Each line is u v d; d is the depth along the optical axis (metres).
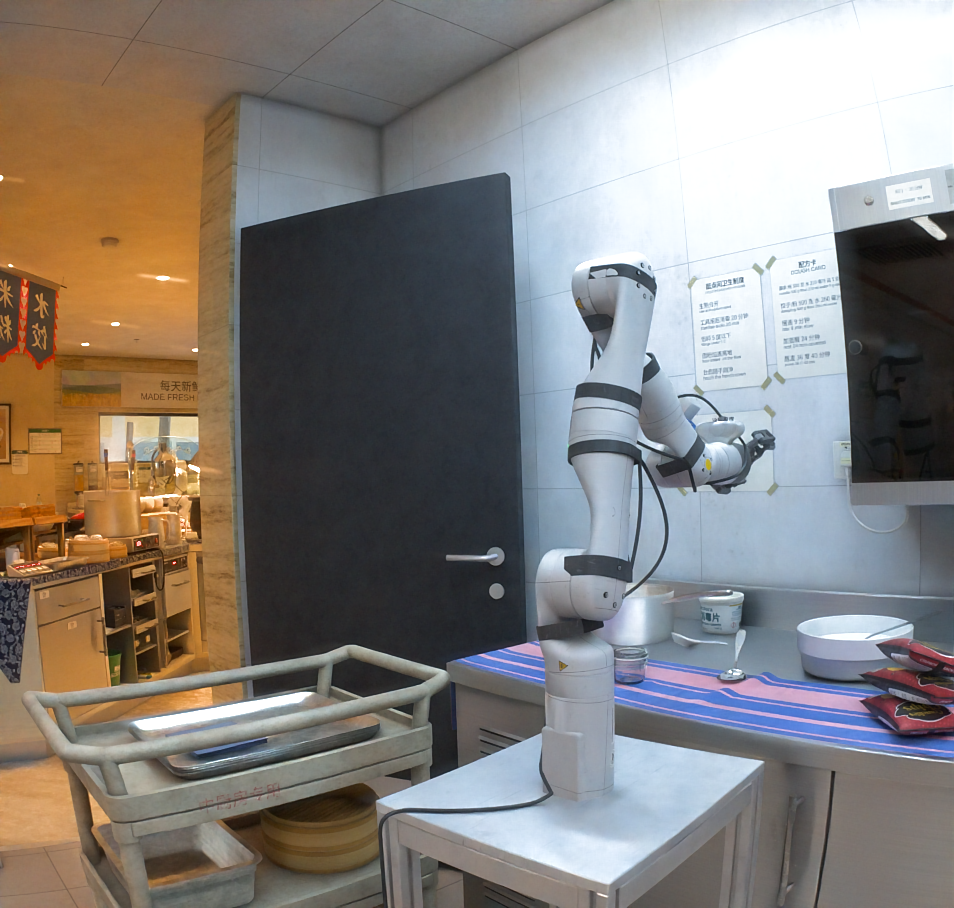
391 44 2.453
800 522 1.808
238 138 2.716
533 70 2.464
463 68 2.650
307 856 1.436
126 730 1.498
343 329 2.450
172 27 2.190
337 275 2.462
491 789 1.023
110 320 7.437
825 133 1.714
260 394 2.583
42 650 3.143
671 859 0.844
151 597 4.268
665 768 1.060
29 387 8.967
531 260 2.491
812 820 1.053
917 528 1.580
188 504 7.178
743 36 1.863
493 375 2.241
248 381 2.605
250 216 2.748
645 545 2.166
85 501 4.219
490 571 2.240
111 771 1.102
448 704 2.291
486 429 2.249
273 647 2.558
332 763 1.353
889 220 1.380
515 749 1.180
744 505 1.928
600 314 1.101
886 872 0.944
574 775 0.970
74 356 9.367
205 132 2.926
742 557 1.931
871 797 0.982
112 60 2.333
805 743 1.054
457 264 2.290
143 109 2.751
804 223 1.778
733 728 1.152
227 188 2.727
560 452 2.408
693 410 1.395
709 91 1.961
